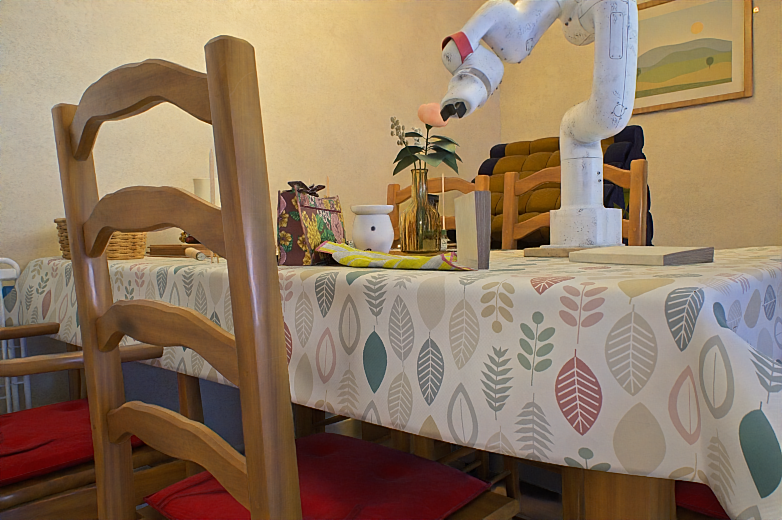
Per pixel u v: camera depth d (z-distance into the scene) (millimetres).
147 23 1761
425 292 655
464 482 838
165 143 1805
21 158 1528
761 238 2309
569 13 1132
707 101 2403
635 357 506
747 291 597
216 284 933
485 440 606
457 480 839
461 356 627
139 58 1745
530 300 570
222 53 499
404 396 676
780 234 2265
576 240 1118
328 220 1076
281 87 2111
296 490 560
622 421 523
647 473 523
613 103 1031
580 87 2804
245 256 516
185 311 599
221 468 590
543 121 2947
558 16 1136
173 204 581
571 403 541
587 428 539
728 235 2390
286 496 551
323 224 1047
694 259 817
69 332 1284
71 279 1321
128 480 801
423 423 656
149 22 1765
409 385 672
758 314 646
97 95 650
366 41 2411
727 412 451
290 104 2141
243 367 537
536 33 1108
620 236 1167
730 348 458
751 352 453
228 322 911
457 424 625
